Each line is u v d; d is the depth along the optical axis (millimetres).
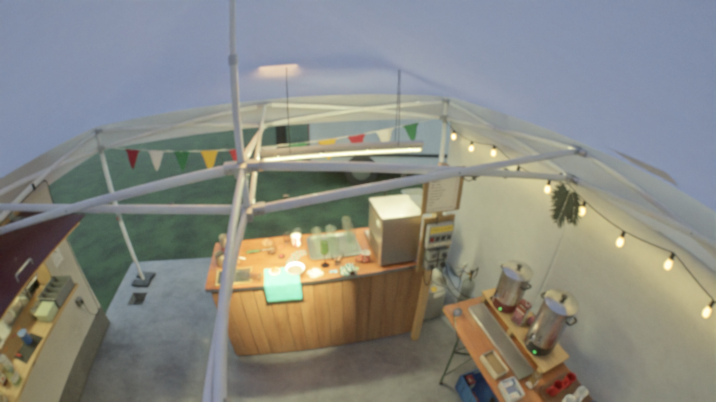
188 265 3734
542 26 383
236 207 915
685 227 871
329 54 1806
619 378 1220
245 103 2857
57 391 1339
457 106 3084
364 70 2169
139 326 2631
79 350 1863
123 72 1225
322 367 2484
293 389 2245
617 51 291
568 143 1737
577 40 349
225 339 537
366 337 2742
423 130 5759
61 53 537
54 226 1420
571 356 1699
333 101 3067
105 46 791
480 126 2705
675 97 262
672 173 653
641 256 1201
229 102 2753
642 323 1137
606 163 1436
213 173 1169
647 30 198
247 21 1301
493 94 1461
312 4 1242
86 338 2037
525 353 1688
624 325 1273
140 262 3675
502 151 2525
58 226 1435
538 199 2128
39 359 1276
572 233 1785
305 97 2978
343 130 5735
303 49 1691
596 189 1492
